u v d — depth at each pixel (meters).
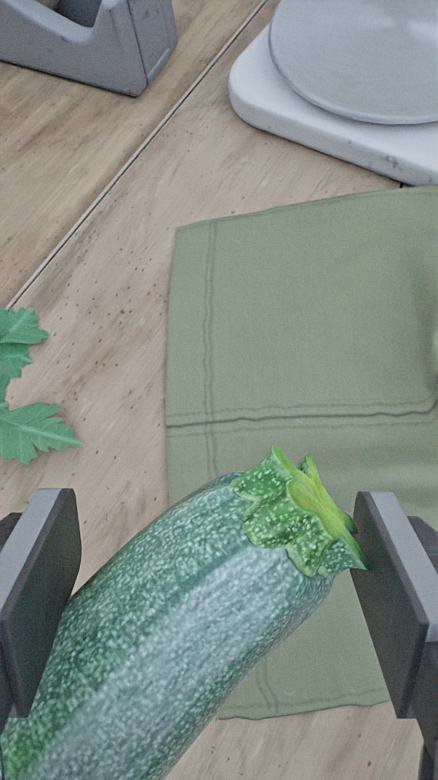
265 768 0.185
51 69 0.334
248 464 0.225
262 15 0.349
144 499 0.227
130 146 0.312
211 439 0.233
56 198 0.301
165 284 0.271
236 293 0.262
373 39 0.282
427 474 0.199
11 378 0.257
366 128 0.271
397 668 0.085
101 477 0.233
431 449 0.216
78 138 0.319
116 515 0.225
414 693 0.082
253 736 0.189
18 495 0.233
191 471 0.228
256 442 0.230
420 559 0.089
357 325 0.248
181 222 0.286
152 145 0.311
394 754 0.183
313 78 0.275
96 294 0.272
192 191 0.294
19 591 0.080
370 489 0.203
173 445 0.233
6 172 0.313
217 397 0.240
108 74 0.316
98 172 0.306
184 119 0.317
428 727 0.076
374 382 0.236
